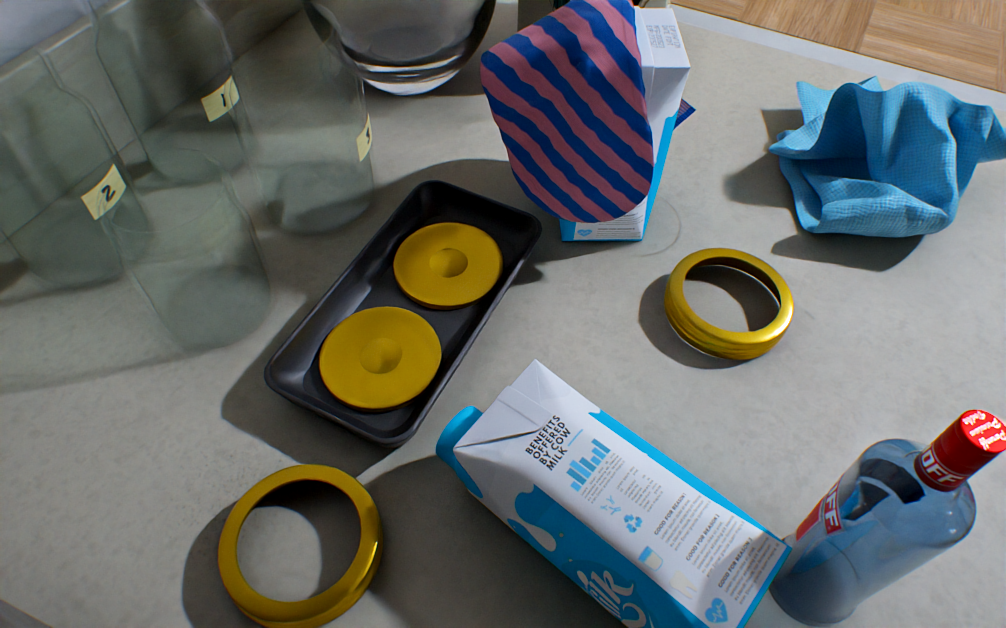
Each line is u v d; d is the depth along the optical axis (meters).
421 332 0.413
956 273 0.458
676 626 0.271
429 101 0.559
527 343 0.419
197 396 0.393
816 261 0.463
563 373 0.407
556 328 0.426
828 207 0.450
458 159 0.518
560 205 0.430
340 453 0.374
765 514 0.357
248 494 0.342
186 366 0.405
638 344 0.420
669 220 0.483
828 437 0.384
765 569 0.278
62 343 0.413
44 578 0.332
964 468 0.221
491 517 0.354
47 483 0.361
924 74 0.644
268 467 0.368
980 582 0.339
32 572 0.334
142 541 0.344
